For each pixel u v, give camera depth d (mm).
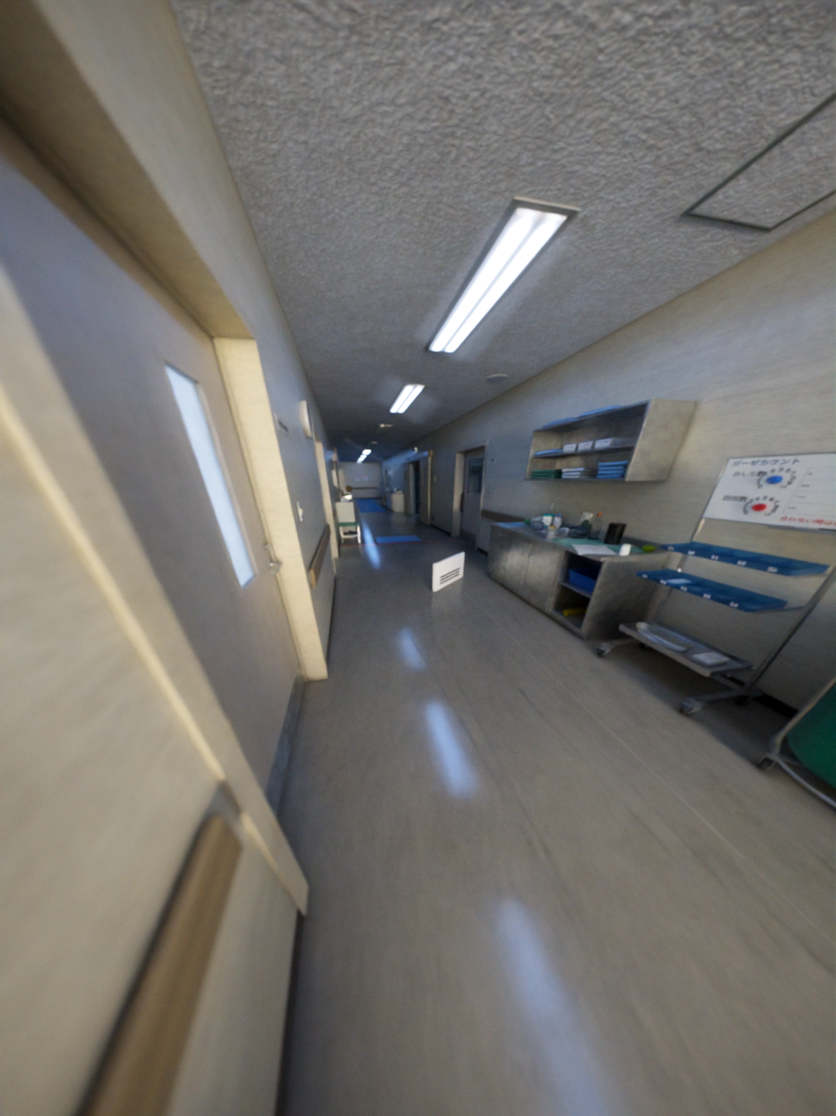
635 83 756
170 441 642
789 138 881
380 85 755
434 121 832
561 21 652
